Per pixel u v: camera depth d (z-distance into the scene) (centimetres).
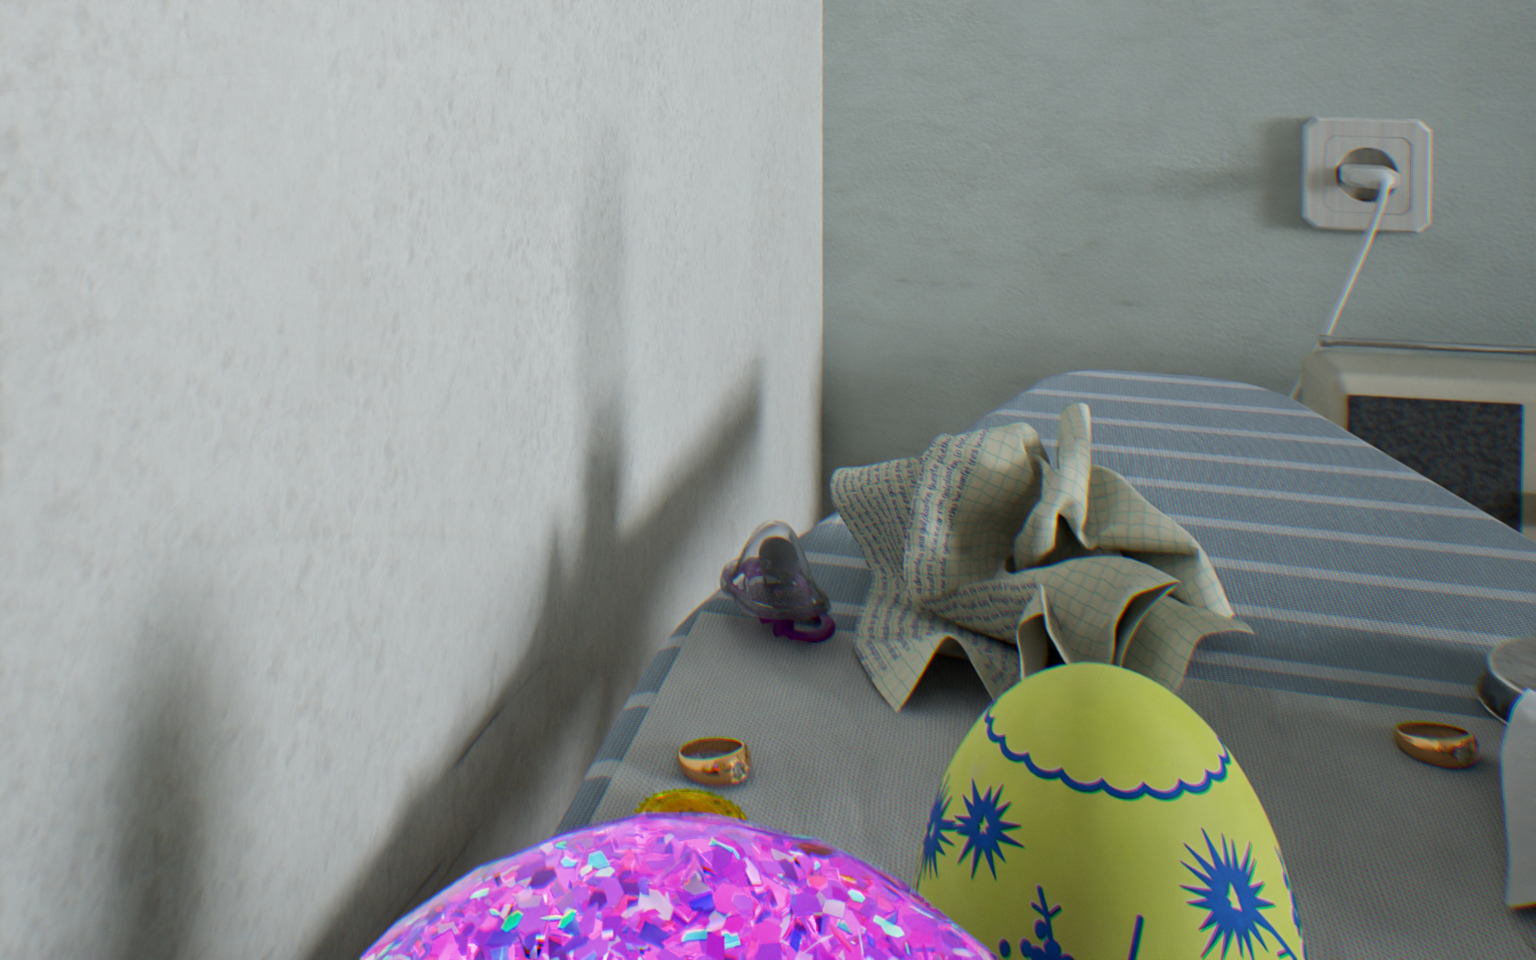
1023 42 122.3
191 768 34.5
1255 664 52.9
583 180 63.0
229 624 36.0
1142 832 23.3
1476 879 40.5
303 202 39.5
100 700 31.1
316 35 40.1
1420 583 59.4
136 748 32.4
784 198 110.0
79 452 30.4
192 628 34.5
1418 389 100.7
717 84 87.9
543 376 58.1
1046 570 54.2
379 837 44.1
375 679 43.8
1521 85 111.2
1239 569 60.9
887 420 126.8
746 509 96.9
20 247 28.7
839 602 58.1
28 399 28.9
